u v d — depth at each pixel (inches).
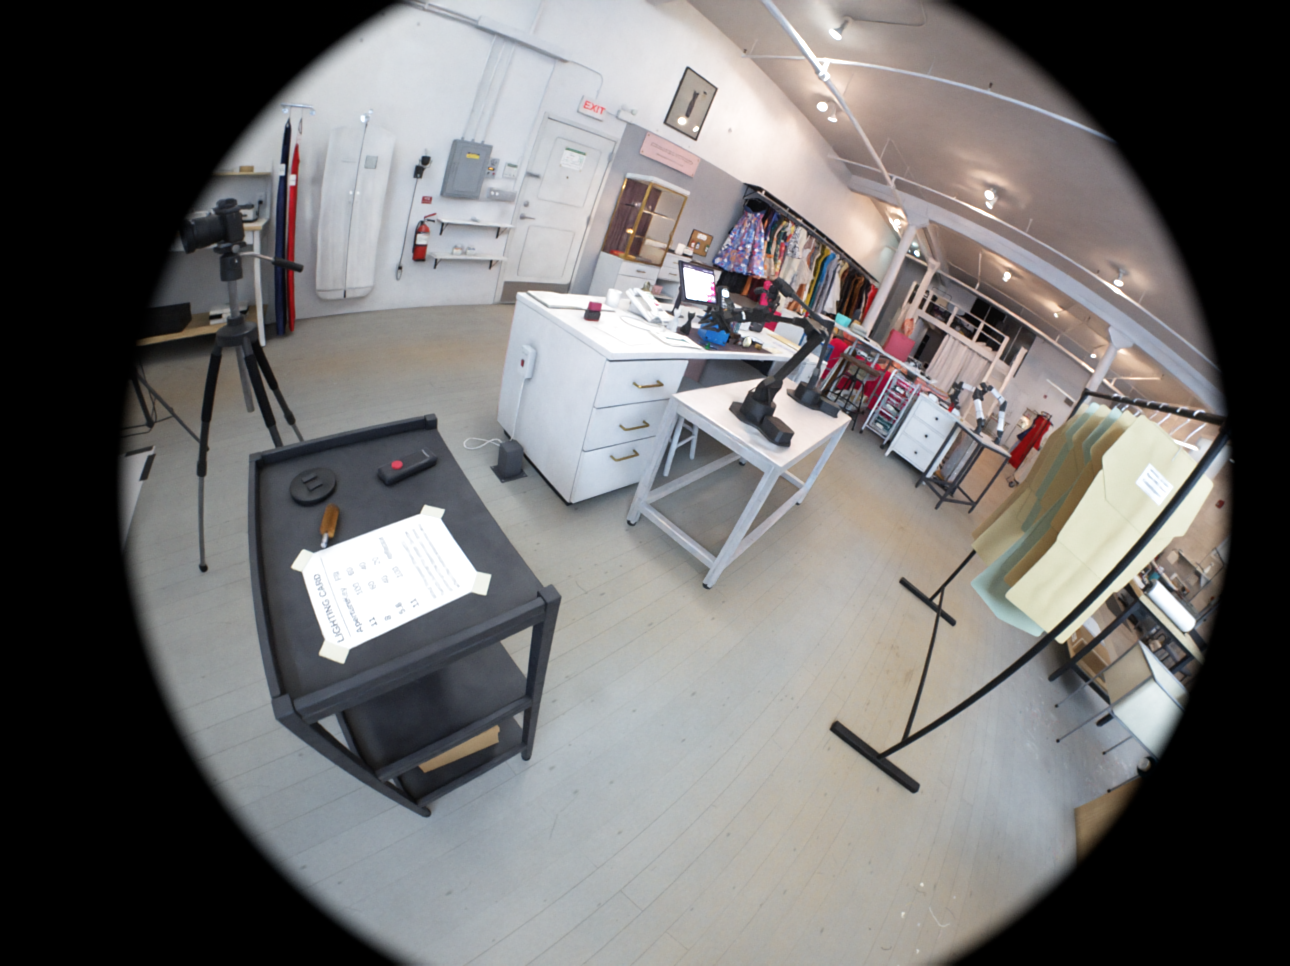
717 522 80.47
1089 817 33.80
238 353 24.21
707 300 81.20
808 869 30.71
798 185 225.46
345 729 16.07
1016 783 43.45
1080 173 80.56
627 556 65.09
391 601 14.59
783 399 75.12
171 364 50.09
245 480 42.70
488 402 87.46
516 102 93.79
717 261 221.54
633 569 63.26
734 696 49.85
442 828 24.85
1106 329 165.91
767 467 52.38
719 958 21.01
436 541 18.23
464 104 83.12
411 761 16.76
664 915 24.23
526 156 112.84
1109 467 24.87
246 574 33.14
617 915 23.28
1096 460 28.15
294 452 17.59
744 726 46.29
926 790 41.66
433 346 101.81
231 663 24.77
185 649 21.97
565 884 24.66
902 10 59.05
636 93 117.82
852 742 46.36
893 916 25.45
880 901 27.23
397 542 17.10
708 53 117.68
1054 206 115.70
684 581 64.81
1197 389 121.68
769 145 183.89
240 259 19.79
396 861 20.22
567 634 49.76
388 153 74.83
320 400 65.48
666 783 37.24
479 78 79.05
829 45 95.73
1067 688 69.25
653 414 67.24
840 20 77.00
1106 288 143.97
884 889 28.59
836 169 238.11
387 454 21.45
